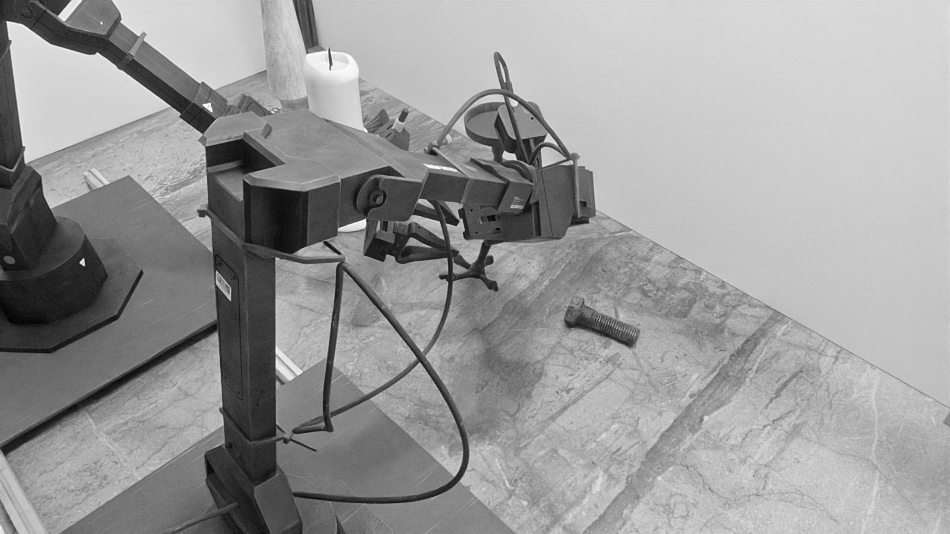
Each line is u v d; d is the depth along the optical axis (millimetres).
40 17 642
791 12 753
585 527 727
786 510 741
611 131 1015
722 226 953
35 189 870
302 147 420
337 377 835
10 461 778
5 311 869
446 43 1183
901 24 682
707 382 865
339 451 761
